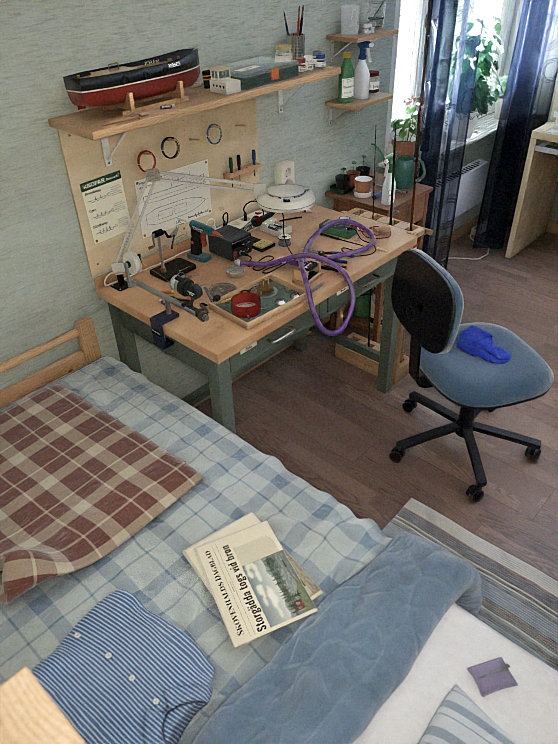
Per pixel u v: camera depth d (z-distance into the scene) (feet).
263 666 3.838
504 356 6.953
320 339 10.093
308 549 4.627
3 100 5.253
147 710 3.590
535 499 7.232
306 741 3.359
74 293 6.545
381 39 8.675
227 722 3.505
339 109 8.594
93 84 5.272
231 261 7.090
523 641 5.812
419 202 9.007
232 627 4.015
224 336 5.811
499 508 7.136
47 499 4.997
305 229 7.771
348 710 3.480
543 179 11.911
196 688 3.706
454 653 4.011
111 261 6.690
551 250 12.542
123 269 6.538
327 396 8.885
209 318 6.082
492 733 3.365
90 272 6.567
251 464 5.342
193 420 5.822
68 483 5.136
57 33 5.366
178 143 6.735
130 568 4.514
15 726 1.838
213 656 3.979
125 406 6.024
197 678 3.757
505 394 6.596
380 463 7.770
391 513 7.114
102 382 6.373
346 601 4.084
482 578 6.373
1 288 5.909
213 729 3.480
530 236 12.646
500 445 7.980
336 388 9.031
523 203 11.622
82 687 3.692
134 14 5.821
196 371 8.524
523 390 6.645
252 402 8.815
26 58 5.257
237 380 9.246
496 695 3.788
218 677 3.878
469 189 11.924
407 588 4.123
